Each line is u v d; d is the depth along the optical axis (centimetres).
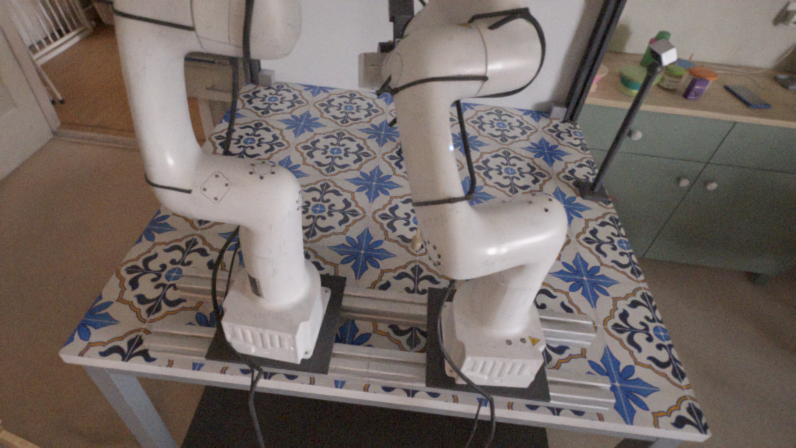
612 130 158.3
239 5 39.4
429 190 46.6
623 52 182.7
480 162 113.1
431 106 45.0
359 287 81.6
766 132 152.6
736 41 175.4
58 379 148.9
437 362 66.7
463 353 60.8
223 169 51.2
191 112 273.5
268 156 108.4
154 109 46.4
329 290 74.2
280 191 51.1
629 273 89.1
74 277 179.0
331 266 84.7
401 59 46.5
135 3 40.5
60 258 185.4
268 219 51.8
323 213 95.2
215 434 118.0
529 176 110.3
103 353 68.8
